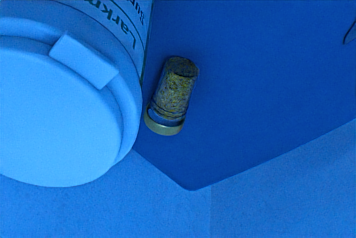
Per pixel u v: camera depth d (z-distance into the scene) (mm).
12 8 175
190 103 377
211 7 312
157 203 489
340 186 411
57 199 387
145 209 467
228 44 328
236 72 343
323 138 485
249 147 394
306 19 296
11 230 330
